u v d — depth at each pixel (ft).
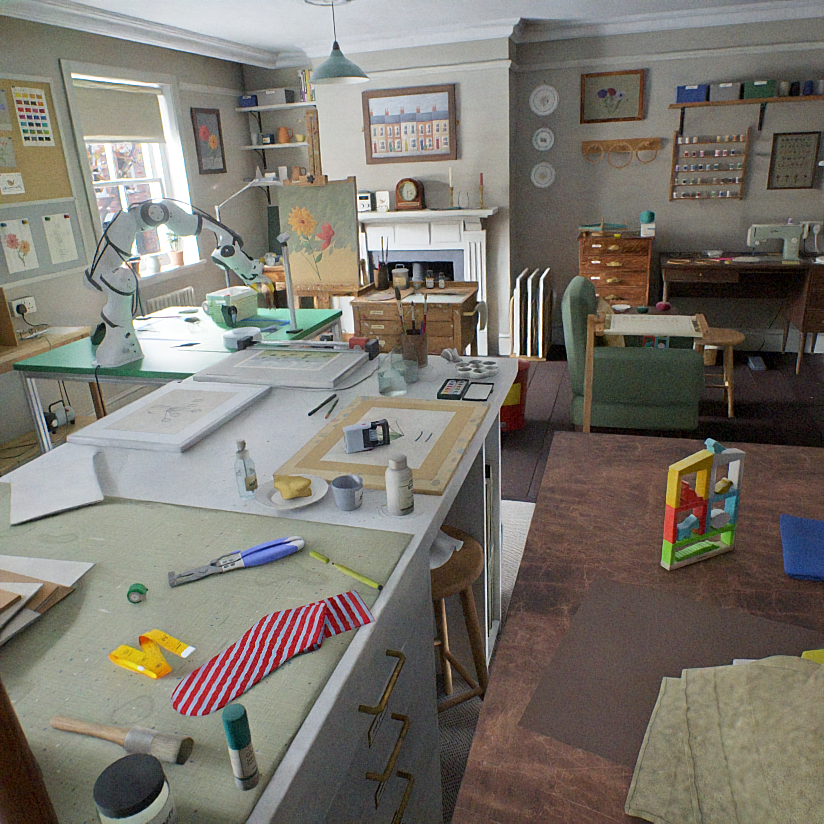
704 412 13.065
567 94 15.960
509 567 8.506
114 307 8.919
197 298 16.793
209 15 12.546
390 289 12.927
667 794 2.288
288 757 2.341
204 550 3.650
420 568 4.014
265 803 2.172
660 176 15.998
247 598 3.224
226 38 14.897
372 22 14.125
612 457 4.895
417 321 11.809
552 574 3.584
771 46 14.346
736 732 2.378
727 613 3.193
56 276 12.436
